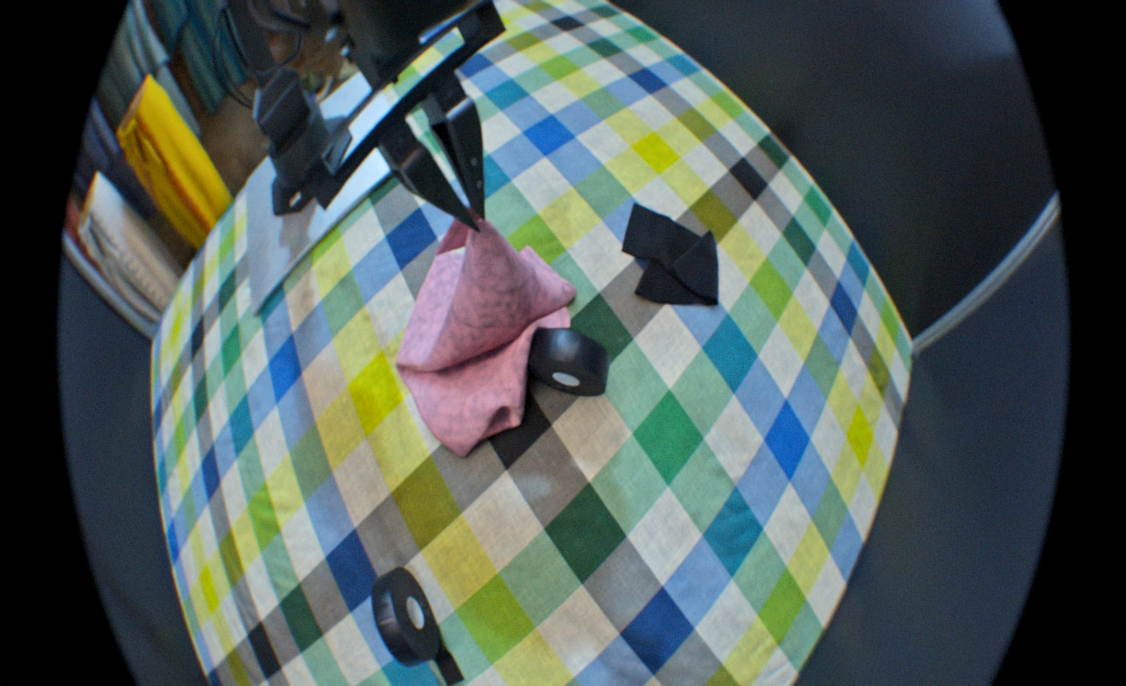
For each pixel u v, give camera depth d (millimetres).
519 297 292
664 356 392
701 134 527
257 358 364
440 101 169
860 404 377
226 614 223
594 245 436
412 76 567
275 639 237
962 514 134
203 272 412
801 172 527
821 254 462
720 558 317
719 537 325
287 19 82
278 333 379
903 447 330
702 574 312
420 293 388
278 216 437
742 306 418
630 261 431
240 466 309
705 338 401
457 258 417
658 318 407
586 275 421
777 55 446
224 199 853
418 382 350
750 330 408
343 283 408
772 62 464
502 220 444
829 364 397
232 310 387
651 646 287
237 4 158
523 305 305
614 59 591
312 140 414
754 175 505
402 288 408
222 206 845
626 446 358
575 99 536
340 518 312
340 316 392
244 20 187
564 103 531
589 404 371
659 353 393
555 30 627
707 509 336
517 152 487
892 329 426
